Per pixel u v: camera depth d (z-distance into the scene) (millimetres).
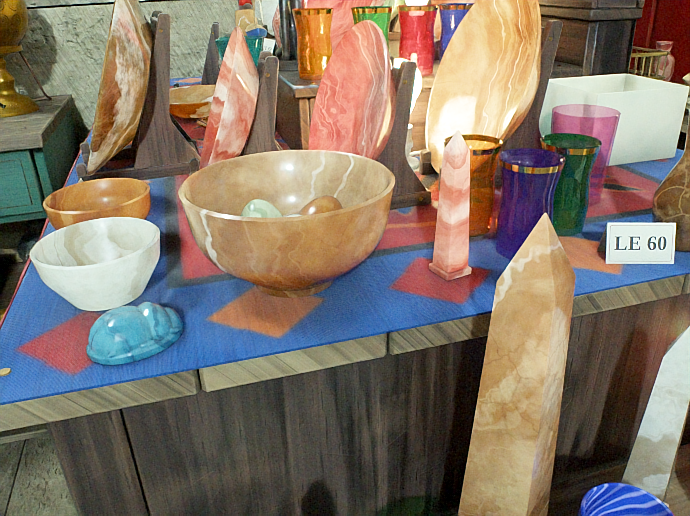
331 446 488
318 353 415
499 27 686
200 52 1567
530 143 677
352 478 512
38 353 404
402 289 473
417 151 818
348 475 509
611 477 591
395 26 1235
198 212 403
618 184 690
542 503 459
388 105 526
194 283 492
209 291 479
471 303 450
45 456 1472
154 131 734
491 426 418
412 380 483
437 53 932
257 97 643
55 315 450
